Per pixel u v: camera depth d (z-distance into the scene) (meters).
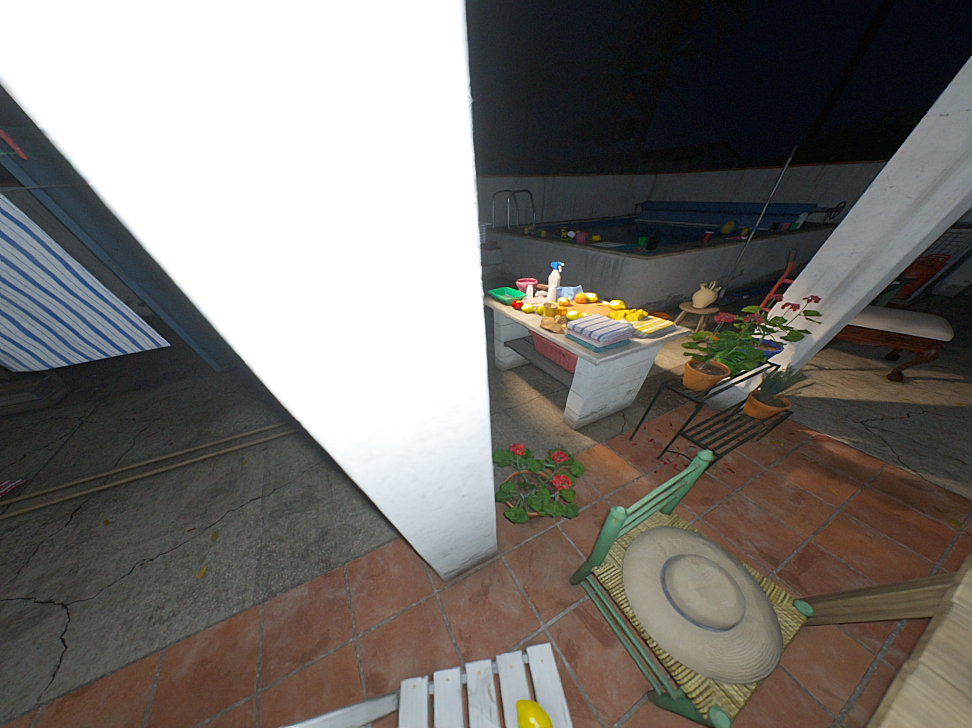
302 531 1.329
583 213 5.676
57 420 2.054
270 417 2.017
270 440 1.828
